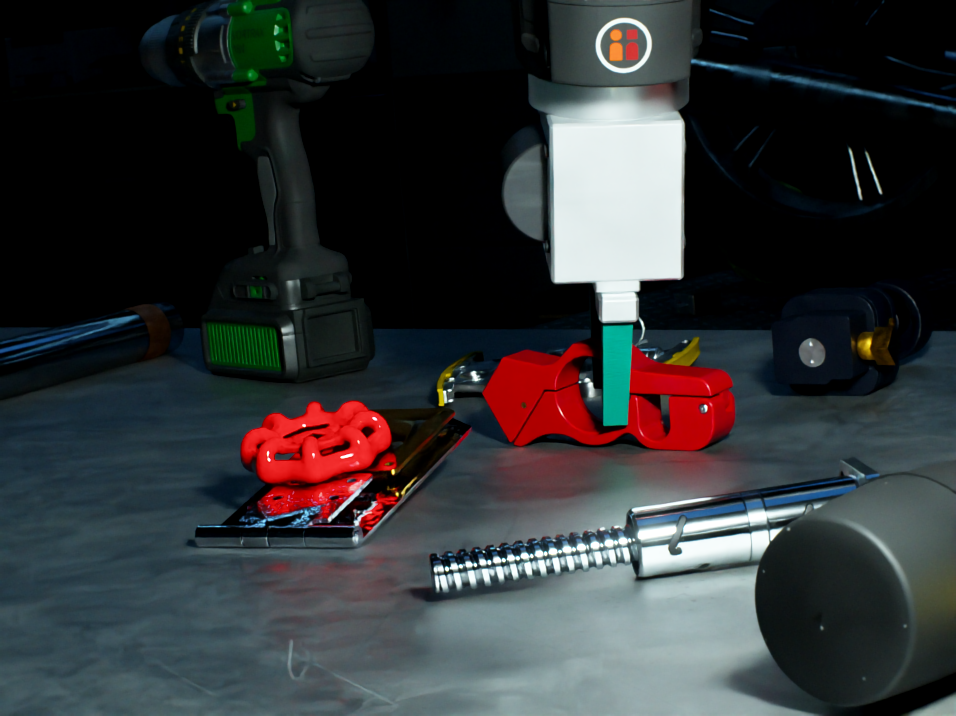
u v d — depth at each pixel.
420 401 1.242
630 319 1.014
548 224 1.019
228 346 1.389
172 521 0.992
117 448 1.184
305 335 1.335
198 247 7.383
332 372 1.355
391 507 0.940
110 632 0.812
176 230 9.670
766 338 1.350
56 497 1.068
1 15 10.710
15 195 8.133
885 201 3.110
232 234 7.516
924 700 0.650
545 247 1.017
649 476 0.993
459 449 1.095
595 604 0.791
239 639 0.788
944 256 3.092
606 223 1.004
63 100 7.615
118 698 0.729
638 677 0.700
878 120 2.891
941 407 1.086
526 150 1.012
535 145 1.011
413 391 1.278
